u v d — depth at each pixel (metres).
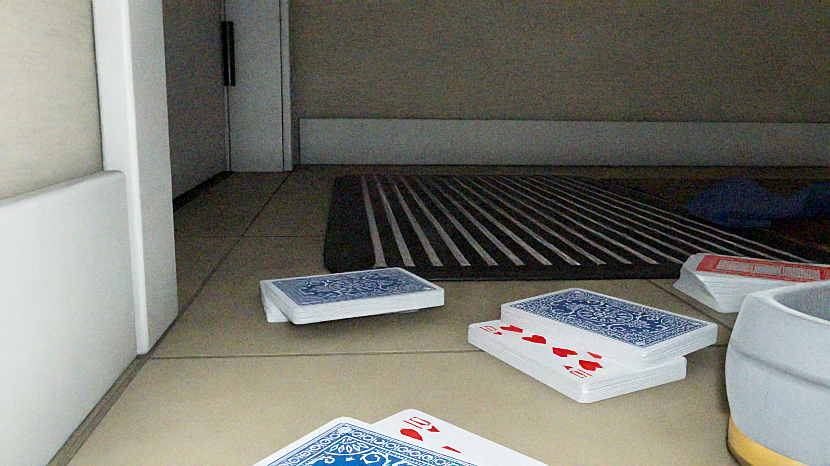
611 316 0.350
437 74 1.348
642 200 0.879
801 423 0.206
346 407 0.282
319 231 0.661
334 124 1.335
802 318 0.210
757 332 0.223
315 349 0.347
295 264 0.527
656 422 0.272
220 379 0.308
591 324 0.337
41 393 0.227
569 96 1.381
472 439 0.238
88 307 0.268
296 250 0.576
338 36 1.317
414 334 0.371
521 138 1.375
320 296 0.379
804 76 1.420
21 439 0.213
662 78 1.392
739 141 1.420
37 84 0.252
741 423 0.228
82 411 0.262
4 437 0.202
